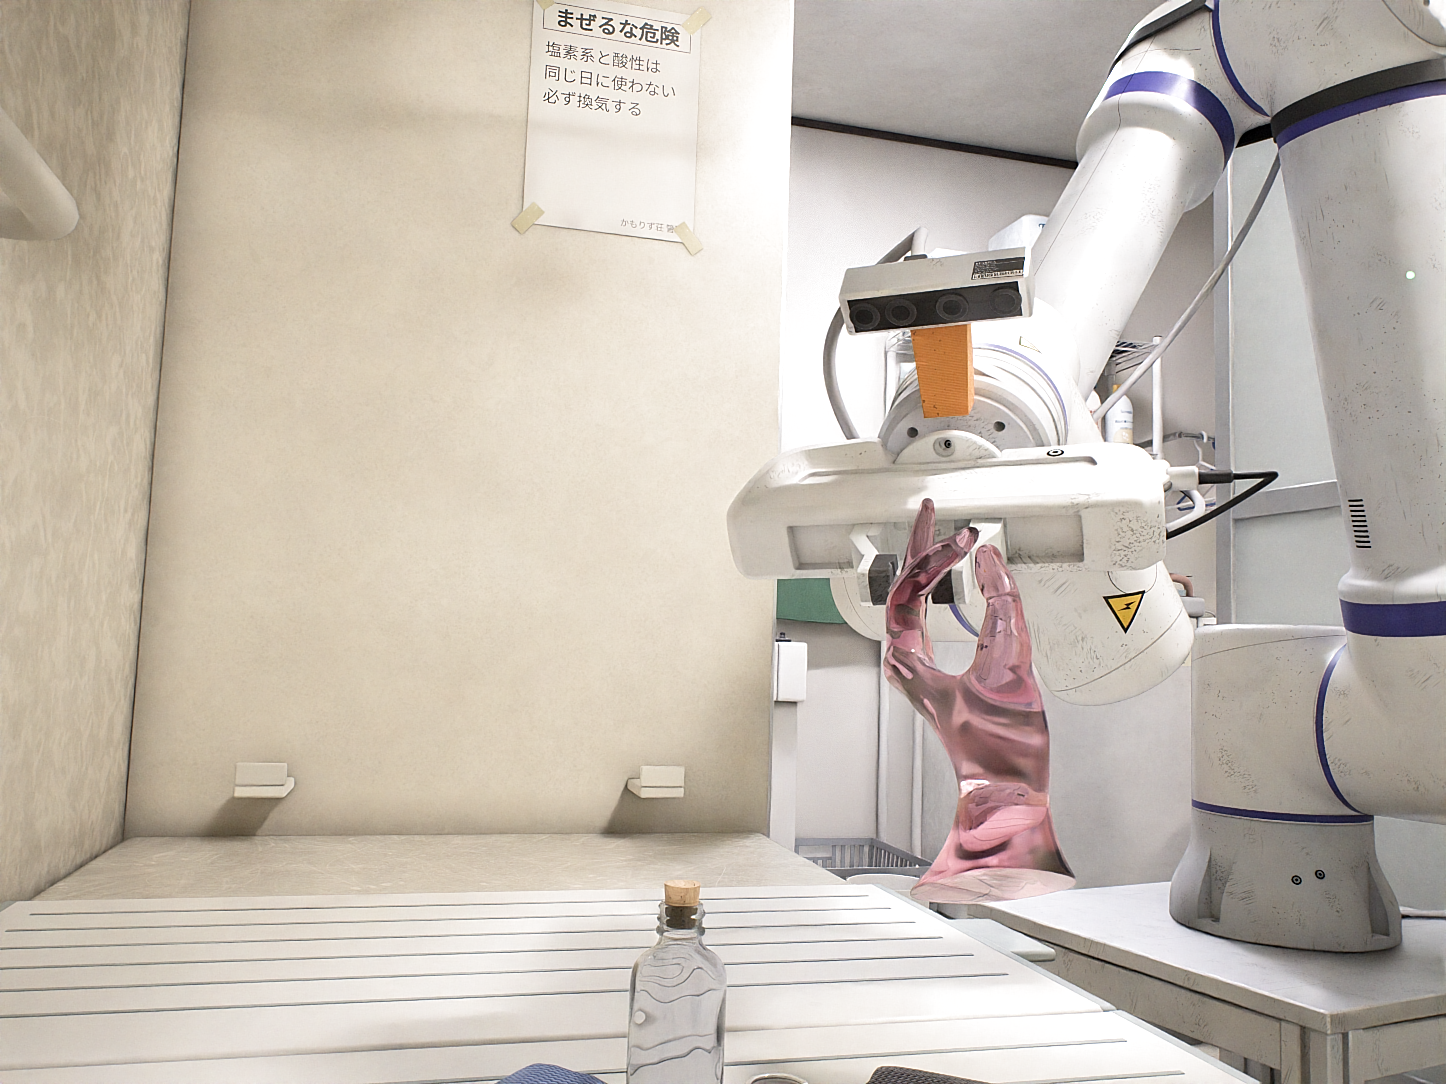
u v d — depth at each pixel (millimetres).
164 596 1248
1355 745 967
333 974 680
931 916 890
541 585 1354
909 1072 392
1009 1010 653
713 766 1389
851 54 3026
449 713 1315
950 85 3171
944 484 536
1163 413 3640
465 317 1356
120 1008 605
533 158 1391
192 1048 549
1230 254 953
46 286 892
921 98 3249
